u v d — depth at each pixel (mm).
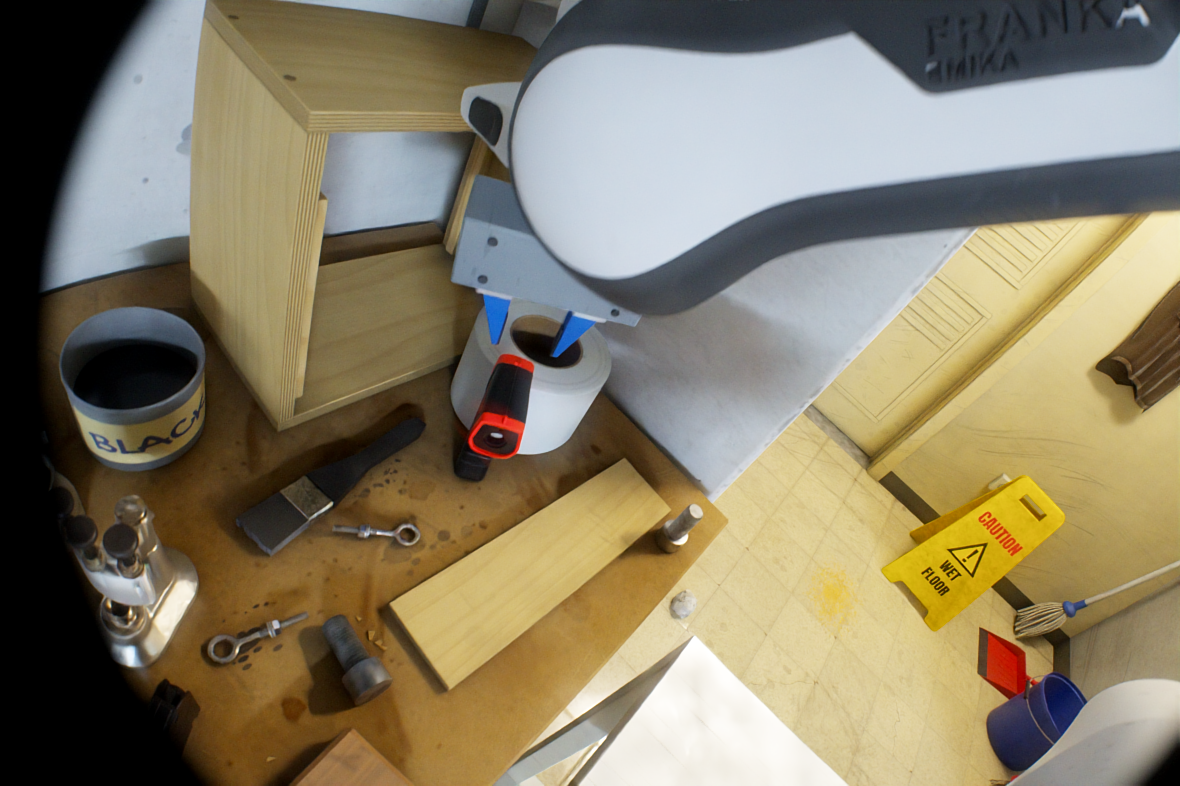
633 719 471
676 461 751
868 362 2455
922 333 2294
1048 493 2097
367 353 579
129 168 446
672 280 160
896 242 520
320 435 504
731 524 1858
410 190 760
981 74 103
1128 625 1941
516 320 594
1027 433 2081
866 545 2125
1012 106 103
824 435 2537
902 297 533
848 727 1502
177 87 435
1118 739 228
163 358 425
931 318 2253
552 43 151
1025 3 96
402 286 675
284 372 438
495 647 443
